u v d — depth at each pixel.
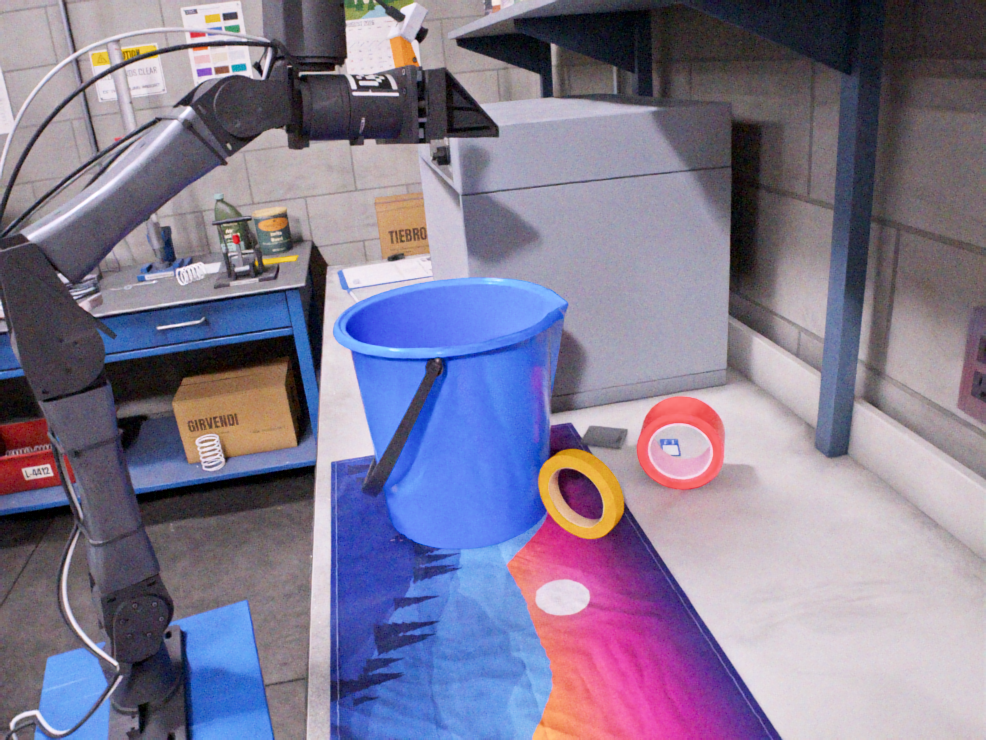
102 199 0.578
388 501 0.936
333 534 0.952
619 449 1.096
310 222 2.969
